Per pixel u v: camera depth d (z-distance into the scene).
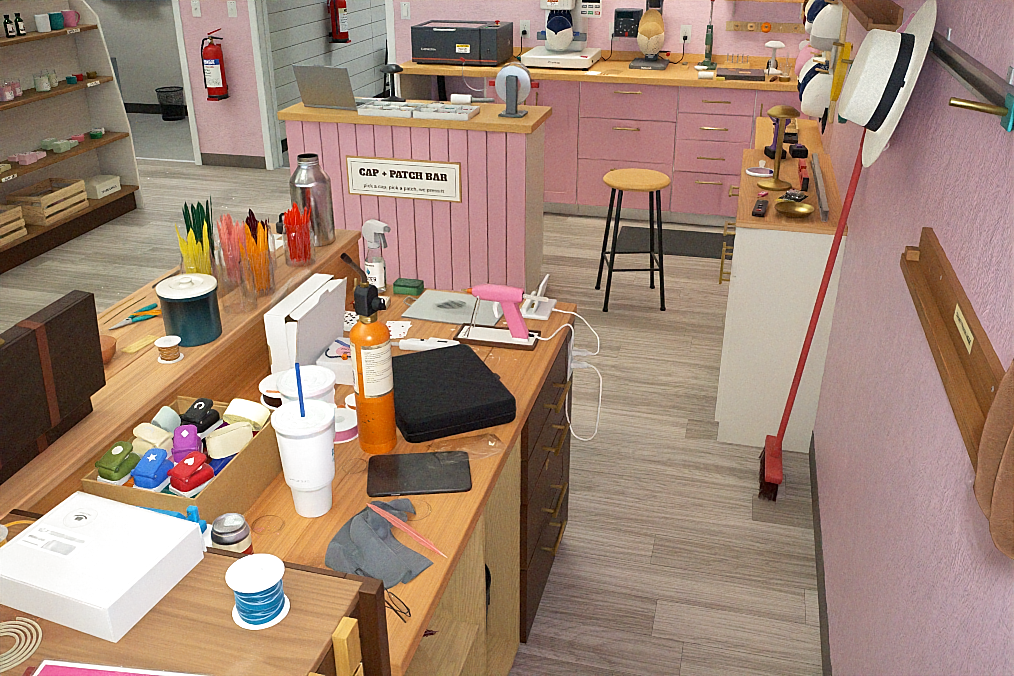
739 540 2.849
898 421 1.786
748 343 3.183
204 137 6.970
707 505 3.018
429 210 4.442
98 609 1.109
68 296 1.520
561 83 5.470
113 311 2.069
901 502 1.673
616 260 5.120
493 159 4.244
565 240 5.429
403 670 1.324
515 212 4.329
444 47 5.654
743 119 5.283
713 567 2.732
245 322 2.016
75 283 4.829
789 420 3.268
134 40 8.610
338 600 1.201
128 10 8.491
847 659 2.028
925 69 1.892
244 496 1.631
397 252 4.588
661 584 2.664
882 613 1.720
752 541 2.844
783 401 3.243
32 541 1.219
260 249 2.090
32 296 4.667
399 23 6.193
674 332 4.251
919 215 1.802
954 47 1.603
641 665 2.377
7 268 4.998
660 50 5.681
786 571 2.713
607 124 5.504
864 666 1.822
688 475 3.179
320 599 1.203
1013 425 0.598
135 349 1.883
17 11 5.152
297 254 2.306
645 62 5.673
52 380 1.468
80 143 5.555
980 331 1.261
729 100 5.258
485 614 1.907
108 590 1.132
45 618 1.163
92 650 1.116
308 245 2.318
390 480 1.717
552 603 2.593
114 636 1.123
